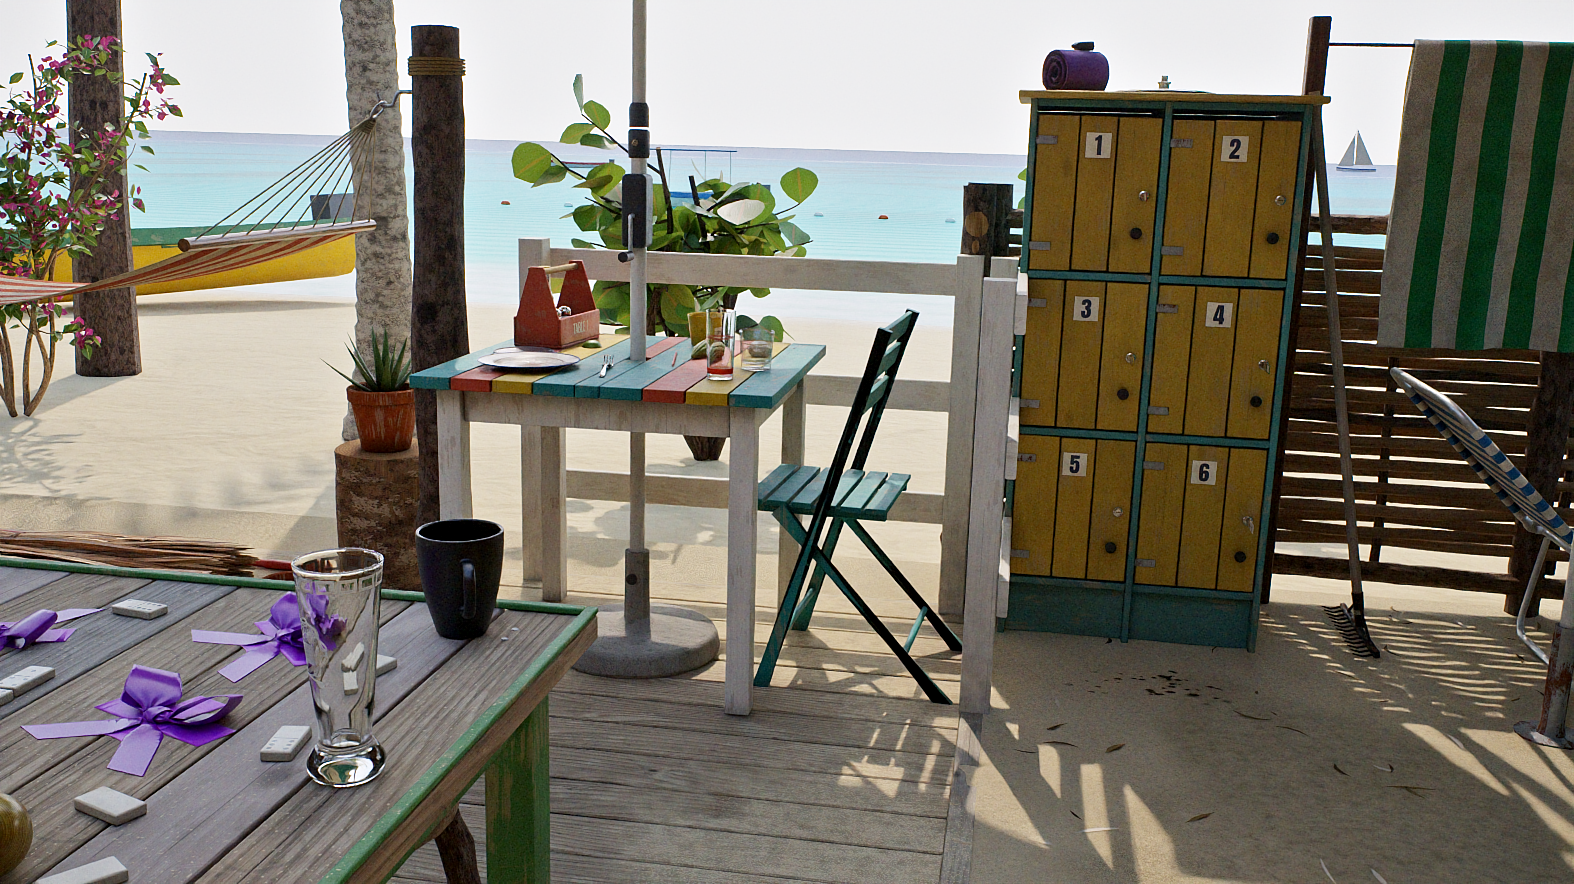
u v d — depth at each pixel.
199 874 0.957
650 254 3.781
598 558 4.208
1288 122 3.263
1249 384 3.404
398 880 2.345
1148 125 3.318
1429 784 2.828
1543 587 3.867
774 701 3.147
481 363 3.150
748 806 2.644
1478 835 2.607
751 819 2.593
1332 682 3.359
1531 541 3.841
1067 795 2.726
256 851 0.985
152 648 1.364
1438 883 2.432
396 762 1.131
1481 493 3.876
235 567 3.831
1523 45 3.536
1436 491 3.881
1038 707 3.164
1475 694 3.310
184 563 3.724
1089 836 2.563
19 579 1.560
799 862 2.442
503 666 1.344
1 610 1.459
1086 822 2.619
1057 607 3.634
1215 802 2.719
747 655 3.016
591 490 3.955
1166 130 3.312
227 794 1.067
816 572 3.569
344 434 5.771
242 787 1.079
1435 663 3.515
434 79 3.234
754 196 5.133
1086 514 3.540
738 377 3.058
